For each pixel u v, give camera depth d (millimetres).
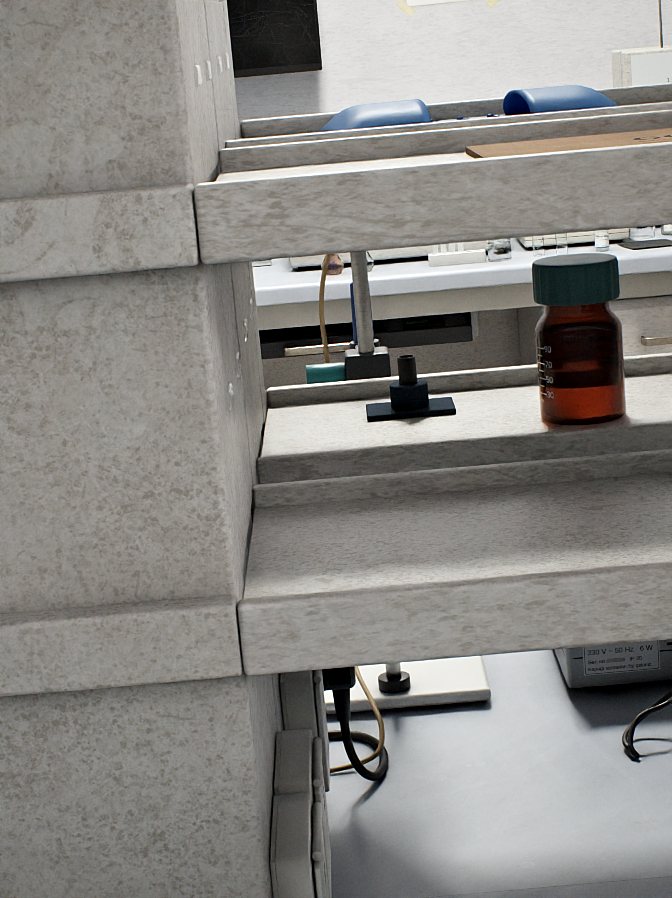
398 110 1121
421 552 925
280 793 989
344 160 992
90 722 861
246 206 786
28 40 788
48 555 842
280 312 3848
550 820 1227
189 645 832
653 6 4418
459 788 1290
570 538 926
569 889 1130
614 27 4429
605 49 4441
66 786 869
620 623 832
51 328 817
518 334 4448
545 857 1175
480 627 832
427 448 1100
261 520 1010
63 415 827
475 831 1221
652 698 1422
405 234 790
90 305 815
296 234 789
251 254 791
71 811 872
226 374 911
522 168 784
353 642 833
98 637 831
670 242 3897
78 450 831
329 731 1397
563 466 1033
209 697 859
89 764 866
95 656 833
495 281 3795
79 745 864
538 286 1159
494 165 783
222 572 845
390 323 4044
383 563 912
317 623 830
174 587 846
